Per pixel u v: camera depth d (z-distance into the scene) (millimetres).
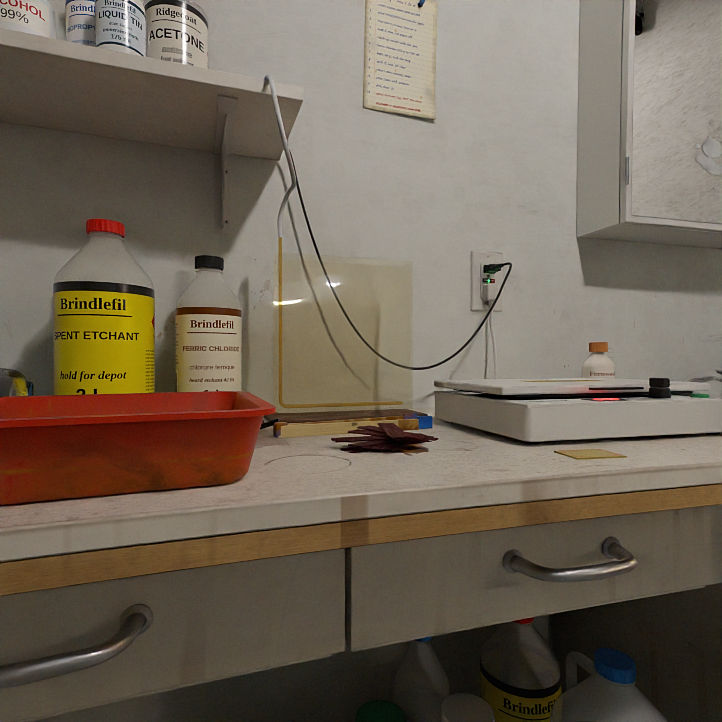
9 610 325
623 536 484
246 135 730
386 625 407
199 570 361
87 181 734
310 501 318
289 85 626
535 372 981
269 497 319
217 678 384
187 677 359
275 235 820
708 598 687
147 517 288
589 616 890
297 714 829
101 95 626
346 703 856
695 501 423
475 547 433
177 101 637
